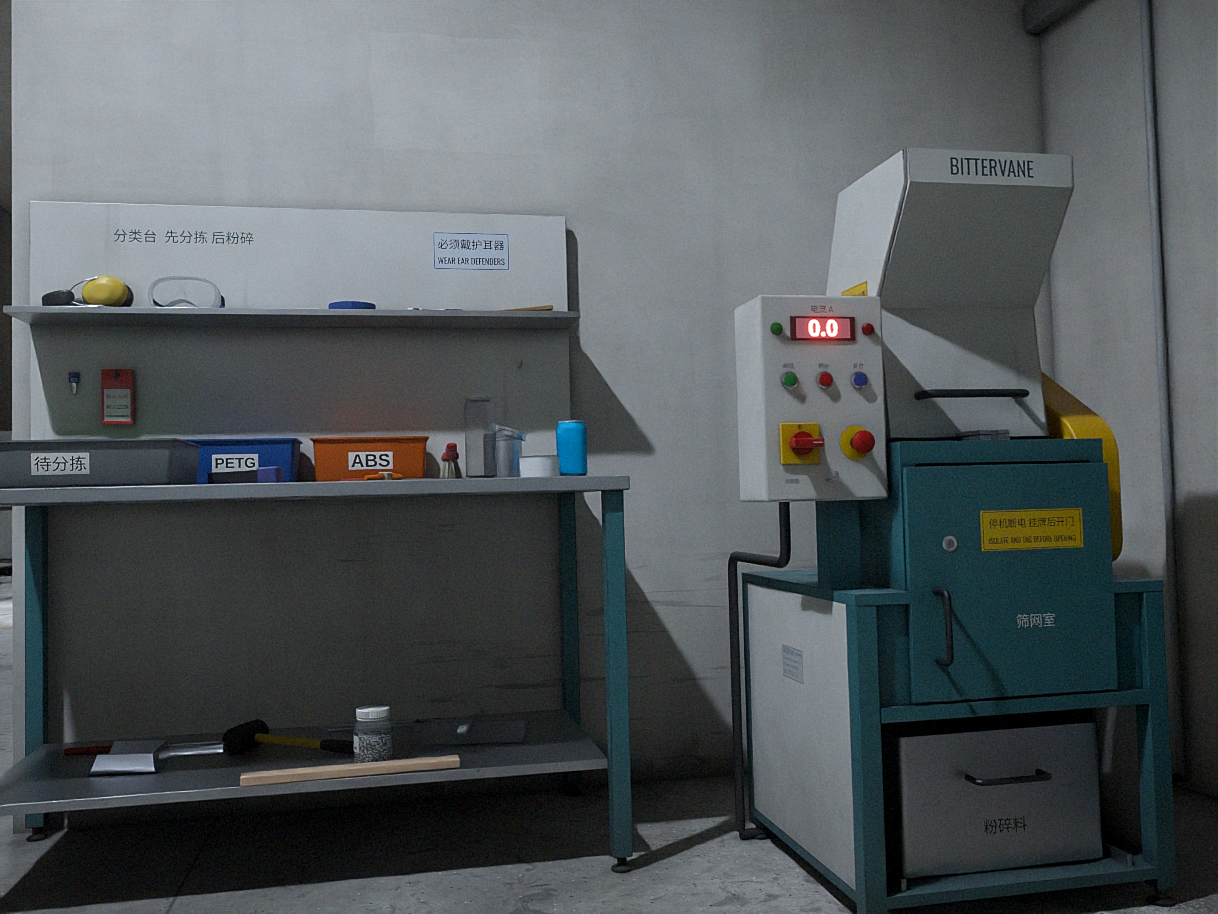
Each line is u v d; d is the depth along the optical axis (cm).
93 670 259.3
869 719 182.6
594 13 293.0
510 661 279.9
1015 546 189.7
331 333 270.7
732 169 299.0
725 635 292.1
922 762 190.6
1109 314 292.2
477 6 286.5
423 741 237.7
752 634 234.9
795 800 211.6
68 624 258.7
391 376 273.2
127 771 217.6
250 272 267.4
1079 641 191.4
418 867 223.3
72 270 259.0
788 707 214.4
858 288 209.7
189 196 269.1
